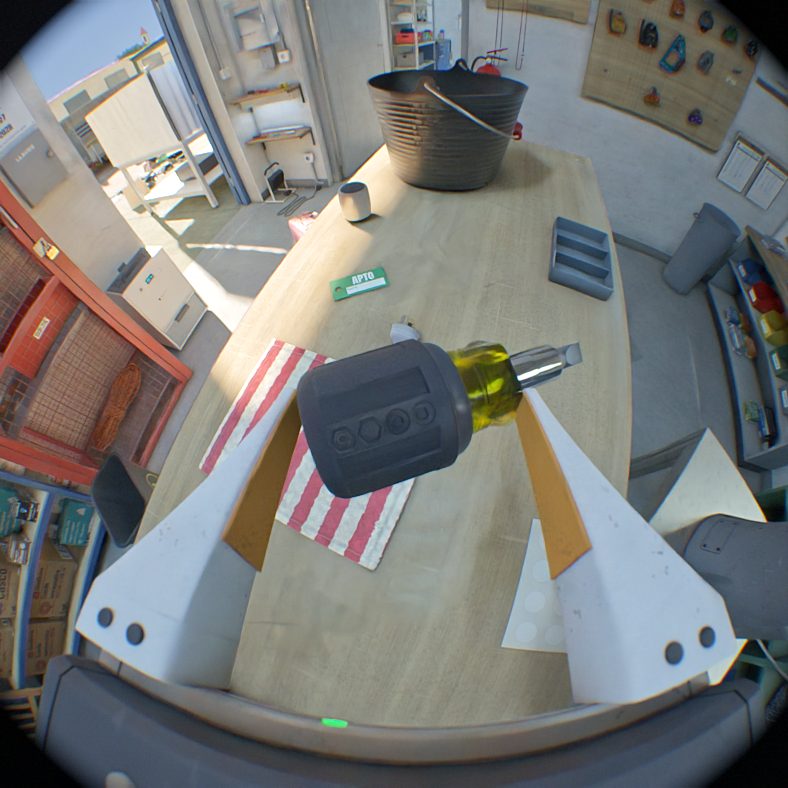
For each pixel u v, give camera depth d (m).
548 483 0.070
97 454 1.243
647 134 1.012
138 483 0.906
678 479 0.406
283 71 1.314
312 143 1.852
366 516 0.317
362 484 0.080
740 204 0.959
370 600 0.282
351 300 0.454
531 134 1.363
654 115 0.877
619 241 1.725
